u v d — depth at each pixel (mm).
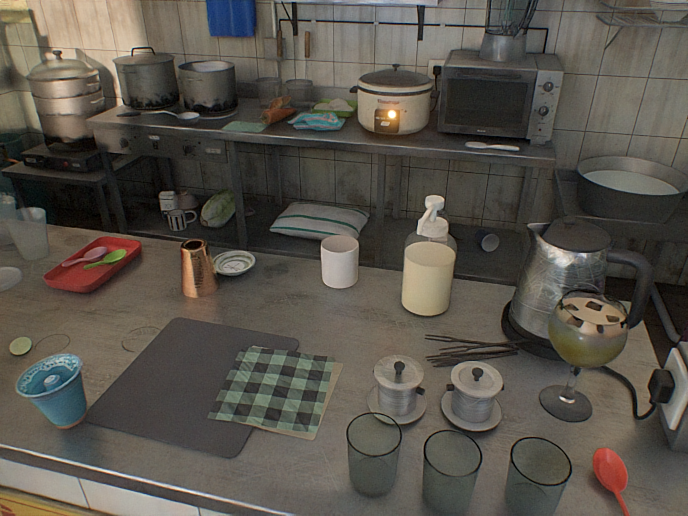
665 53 2214
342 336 986
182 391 858
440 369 910
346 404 840
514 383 881
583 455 757
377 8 2401
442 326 1012
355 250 1088
